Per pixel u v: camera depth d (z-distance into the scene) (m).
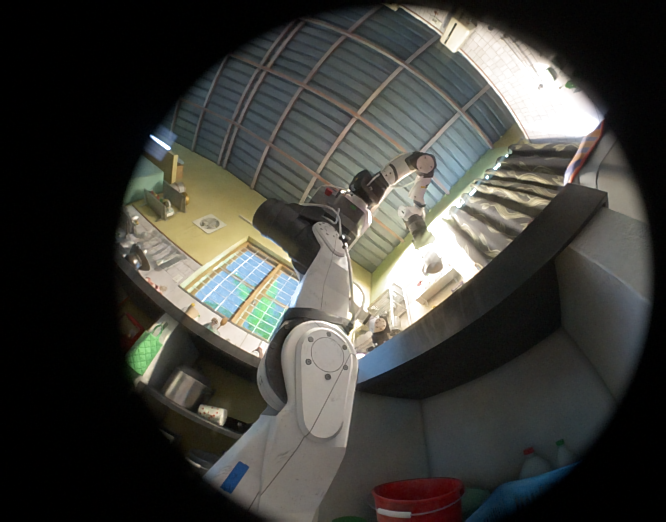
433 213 2.518
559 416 0.320
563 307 0.396
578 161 0.192
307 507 0.058
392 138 2.058
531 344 0.582
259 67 1.056
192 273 0.951
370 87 1.591
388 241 3.076
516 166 1.190
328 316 0.253
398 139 2.063
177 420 0.320
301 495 0.064
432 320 0.404
